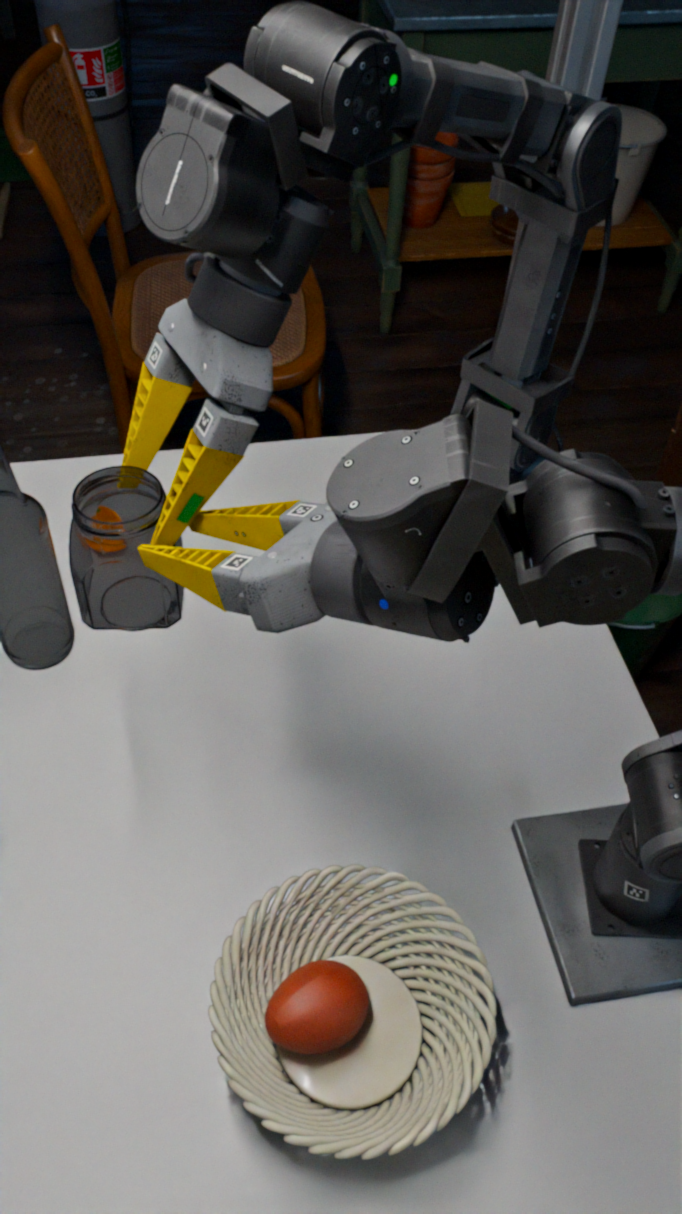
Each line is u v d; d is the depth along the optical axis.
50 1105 0.708
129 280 2.026
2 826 0.844
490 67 0.702
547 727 0.936
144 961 0.776
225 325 0.614
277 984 0.754
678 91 3.887
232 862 0.832
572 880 0.821
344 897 0.766
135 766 0.888
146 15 4.126
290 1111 0.674
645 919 0.786
